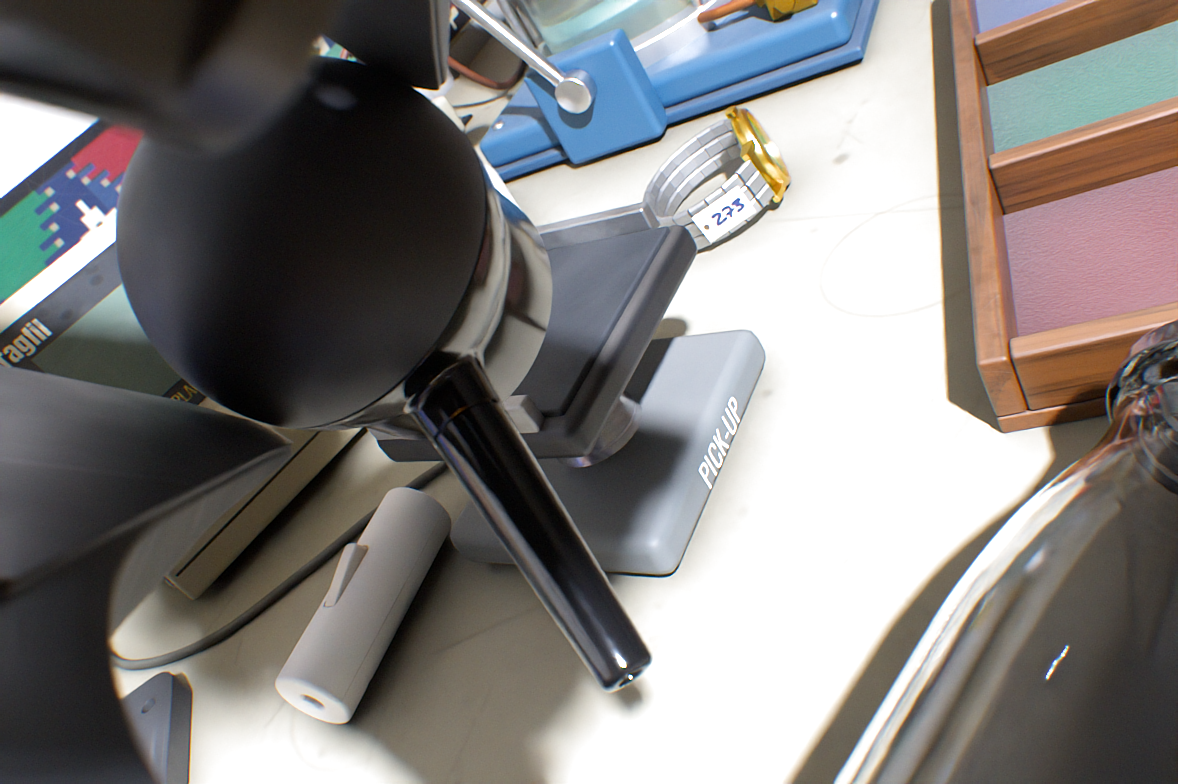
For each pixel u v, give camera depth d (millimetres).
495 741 265
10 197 522
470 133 702
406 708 293
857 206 371
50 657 55
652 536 267
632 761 238
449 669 296
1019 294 280
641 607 275
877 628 231
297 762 300
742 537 275
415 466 395
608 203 490
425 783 267
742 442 305
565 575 134
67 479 86
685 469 281
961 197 342
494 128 573
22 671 52
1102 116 323
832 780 209
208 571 392
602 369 257
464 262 141
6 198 520
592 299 281
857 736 214
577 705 260
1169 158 285
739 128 391
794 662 236
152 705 349
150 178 131
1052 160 294
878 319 315
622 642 130
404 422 165
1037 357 236
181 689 351
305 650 295
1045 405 245
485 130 689
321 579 369
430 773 269
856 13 468
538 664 279
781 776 216
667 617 267
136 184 133
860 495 264
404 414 161
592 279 291
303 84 133
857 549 251
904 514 252
